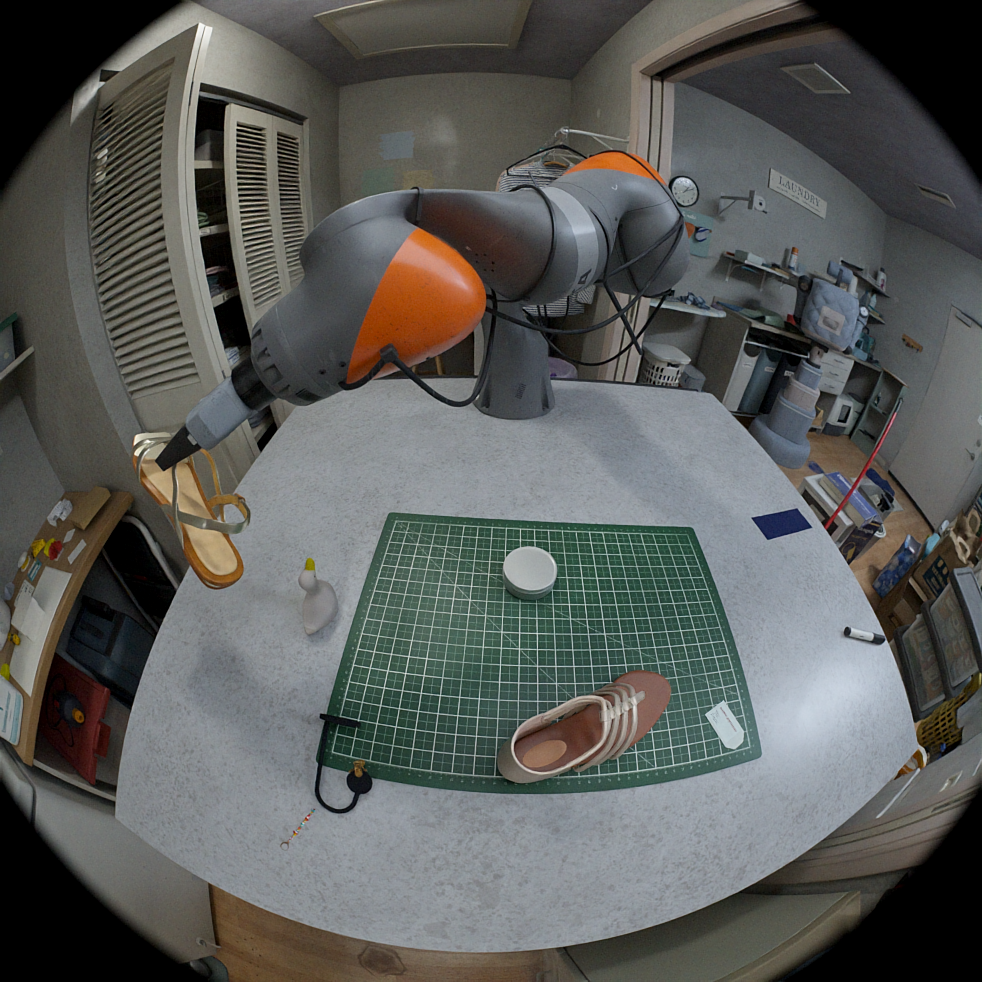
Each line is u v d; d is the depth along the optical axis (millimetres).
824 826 183
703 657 446
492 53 994
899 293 1647
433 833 280
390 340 258
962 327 896
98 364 472
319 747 343
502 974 312
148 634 734
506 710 403
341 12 384
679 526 656
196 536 291
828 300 1503
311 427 895
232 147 706
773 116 1058
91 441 570
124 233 360
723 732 353
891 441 2193
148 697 326
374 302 235
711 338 2473
